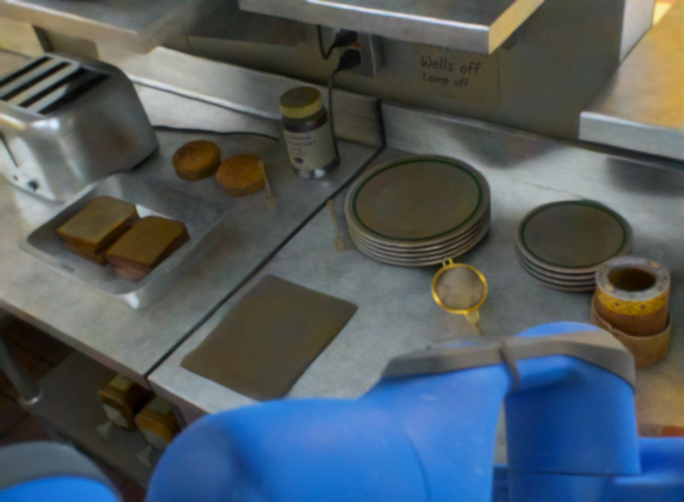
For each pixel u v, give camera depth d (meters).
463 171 1.382
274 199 1.476
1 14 1.337
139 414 1.848
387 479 0.363
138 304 1.315
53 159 1.522
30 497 0.355
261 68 1.716
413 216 1.322
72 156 1.532
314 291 1.287
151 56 1.893
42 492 0.359
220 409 1.141
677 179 1.238
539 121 1.355
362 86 1.561
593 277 1.181
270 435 0.342
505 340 0.503
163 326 1.292
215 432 0.344
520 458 0.585
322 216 1.447
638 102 1.111
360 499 0.347
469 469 0.416
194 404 1.159
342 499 0.341
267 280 1.325
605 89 1.149
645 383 1.061
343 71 1.504
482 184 1.341
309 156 1.493
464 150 1.465
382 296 1.262
